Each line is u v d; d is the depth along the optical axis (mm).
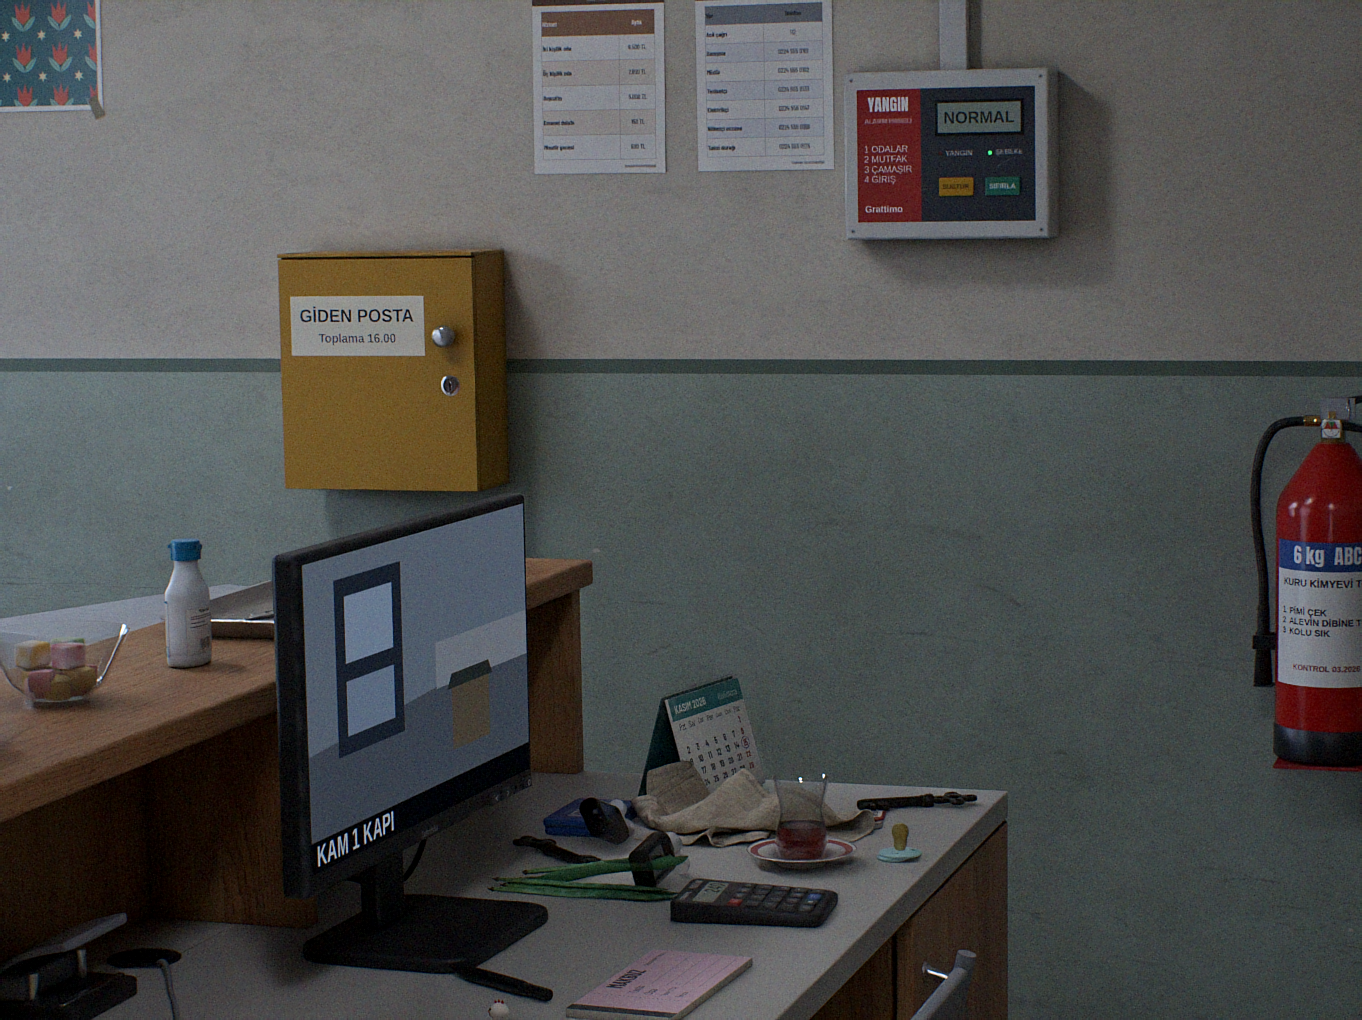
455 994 2548
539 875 2978
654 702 4532
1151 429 4246
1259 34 4133
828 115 4338
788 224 4377
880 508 4385
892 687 4412
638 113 4428
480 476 4452
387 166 4565
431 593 2711
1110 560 4287
